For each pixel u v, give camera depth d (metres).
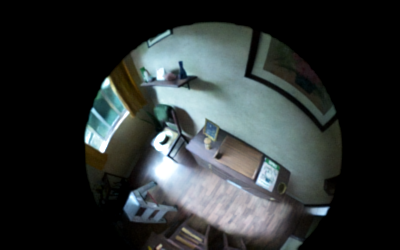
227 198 1.338
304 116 0.282
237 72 0.344
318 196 0.548
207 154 0.794
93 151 0.377
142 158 1.590
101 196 0.476
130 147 1.258
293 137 0.449
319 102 0.142
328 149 0.222
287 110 0.348
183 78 0.466
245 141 0.879
